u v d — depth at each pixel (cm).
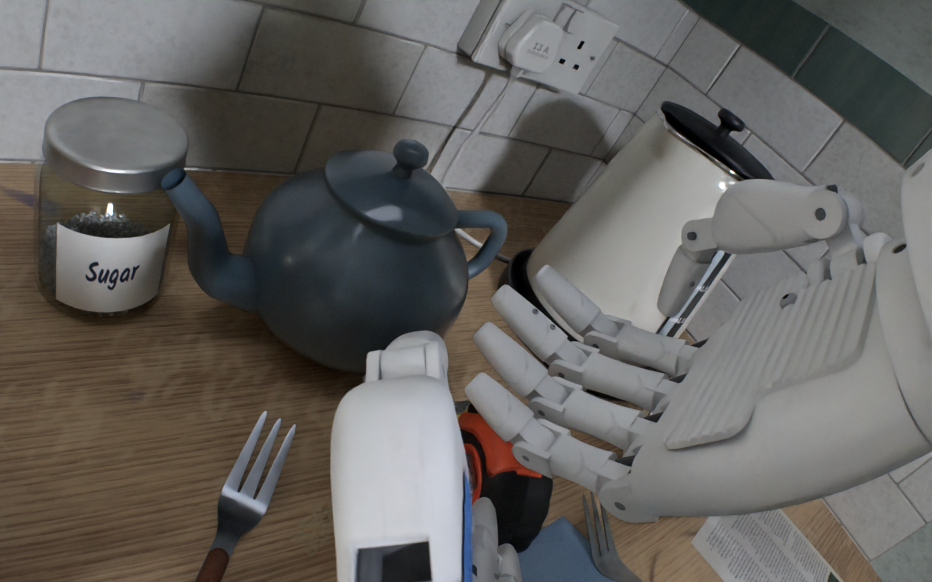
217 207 43.0
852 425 10.6
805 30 52.2
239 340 34.8
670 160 39.5
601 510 36.1
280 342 36.4
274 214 31.6
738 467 12.7
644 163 41.5
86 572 20.9
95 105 27.1
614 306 44.6
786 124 55.2
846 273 13.8
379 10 43.0
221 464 28.2
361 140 52.4
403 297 31.3
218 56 39.0
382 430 8.2
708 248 19.4
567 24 48.8
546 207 72.7
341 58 44.7
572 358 22.1
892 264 10.5
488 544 18.7
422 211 31.6
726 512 13.7
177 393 29.9
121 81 36.2
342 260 30.2
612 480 17.0
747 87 58.1
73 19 31.0
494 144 61.8
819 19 50.8
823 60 51.2
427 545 7.4
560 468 18.4
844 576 45.5
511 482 26.7
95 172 23.9
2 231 30.8
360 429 8.3
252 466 29.1
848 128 50.2
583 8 48.4
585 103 64.0
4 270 29.1
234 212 43.5
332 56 44.2
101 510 23.2
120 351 29.8
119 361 29.3
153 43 35.5
